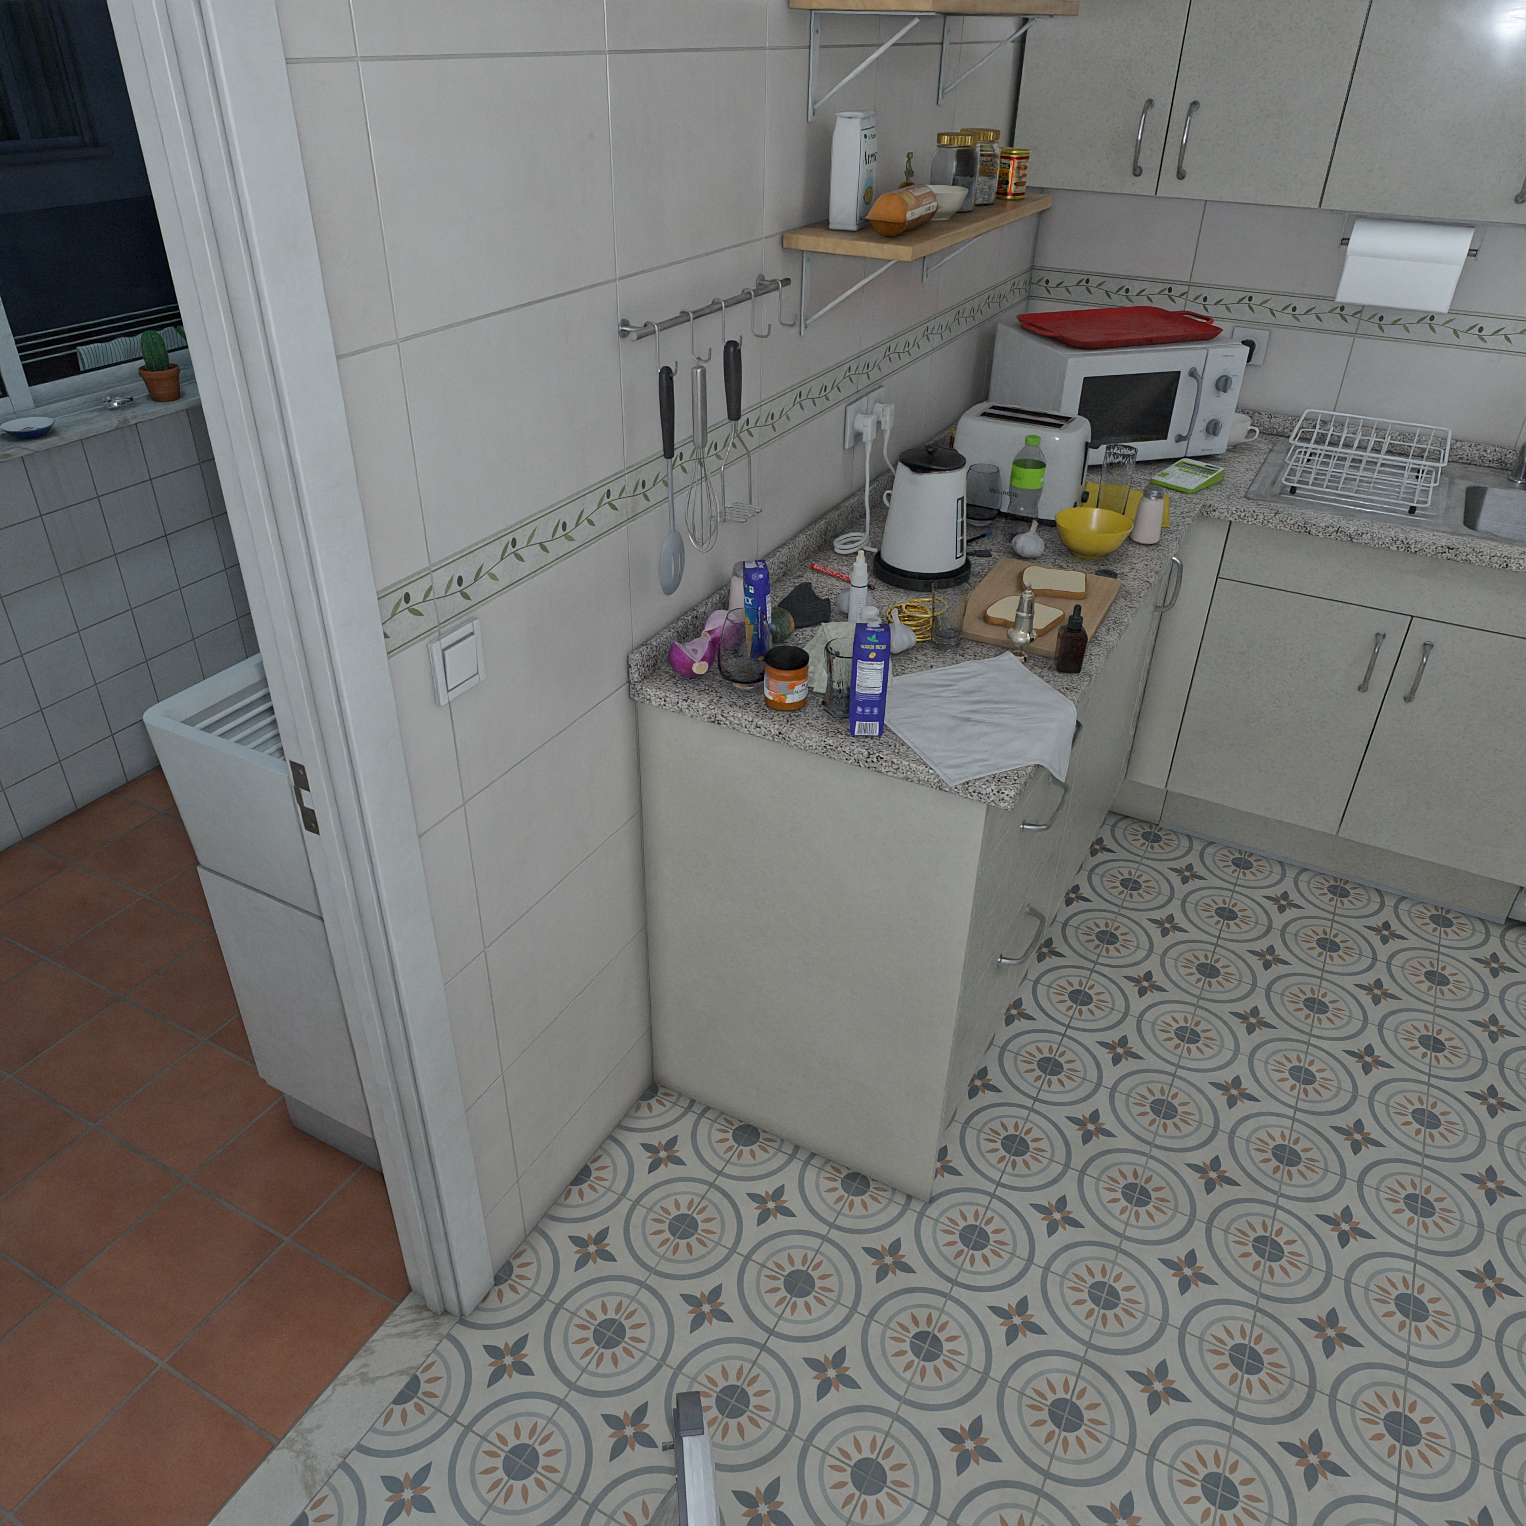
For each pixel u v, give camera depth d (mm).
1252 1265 1996
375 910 1438
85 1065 2327
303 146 1058
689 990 2127
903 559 2113
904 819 1707
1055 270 3045
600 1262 1980
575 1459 1710
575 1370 1822
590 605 1667
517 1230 1982
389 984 1505
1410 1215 2085
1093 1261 1997
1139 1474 1706
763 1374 1822
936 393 2683
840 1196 2099
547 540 1537
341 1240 2007
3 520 2692
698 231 1653
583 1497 1667
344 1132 2118
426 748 1435
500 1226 1926
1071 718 1761
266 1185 2098
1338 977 2603
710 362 1776
